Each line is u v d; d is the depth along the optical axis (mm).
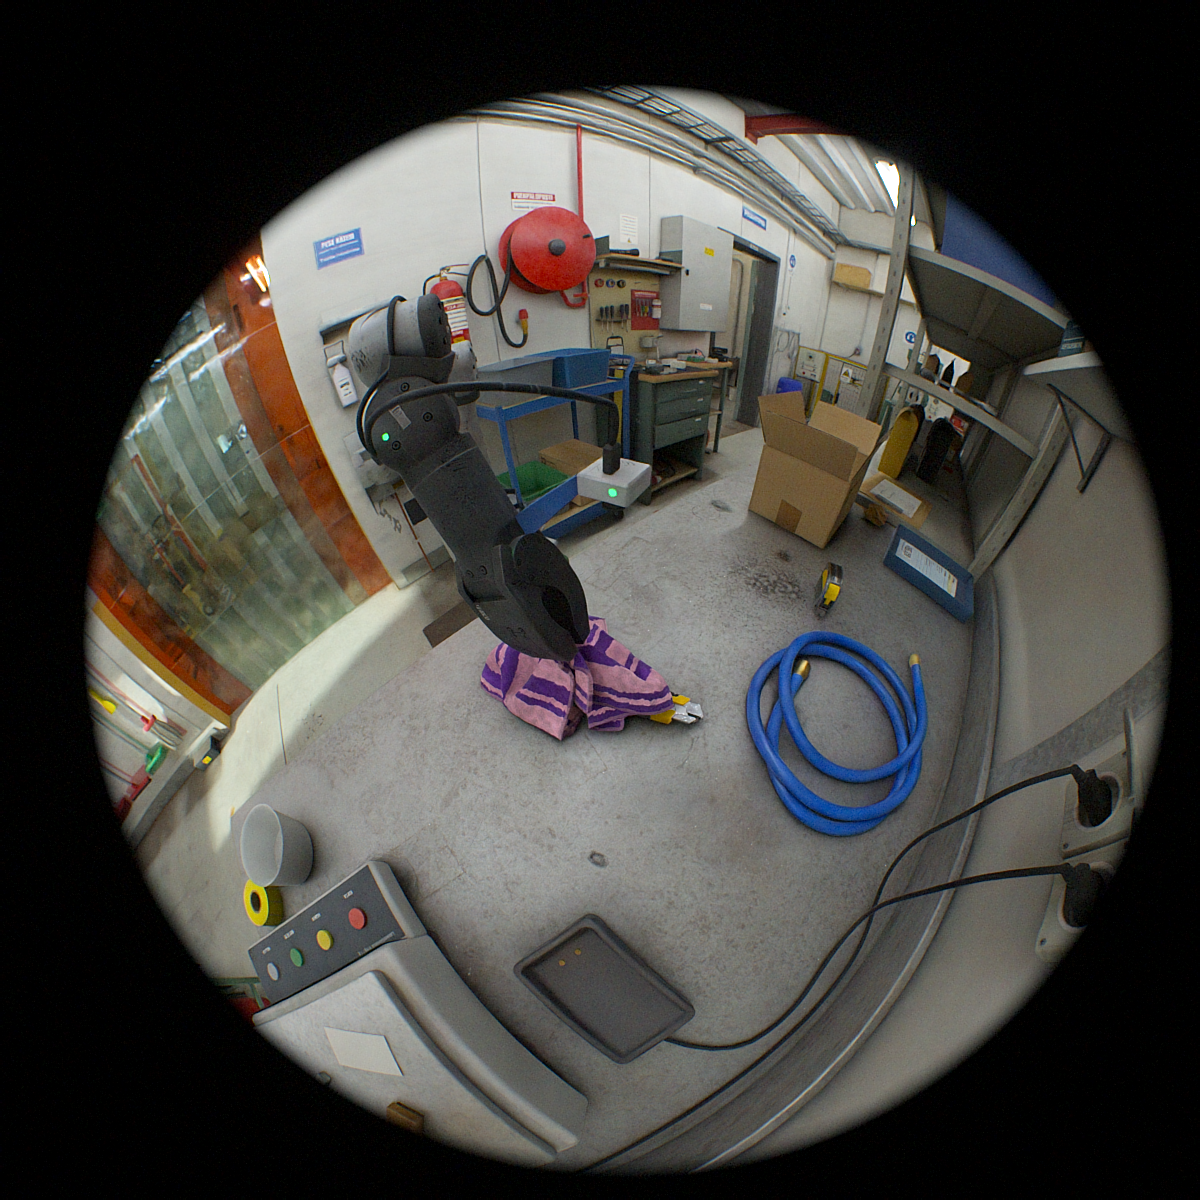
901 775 297
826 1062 89
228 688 1232
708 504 659
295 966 115
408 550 1641
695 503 660
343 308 573
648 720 376
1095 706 102
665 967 211
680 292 1469
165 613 1316
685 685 403
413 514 1357
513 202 660
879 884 235
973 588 478
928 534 652
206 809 721
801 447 471
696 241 1196
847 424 573
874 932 201
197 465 1826
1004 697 285
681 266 1284
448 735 359
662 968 210
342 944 154
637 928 238
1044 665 216
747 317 2488
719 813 308
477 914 237
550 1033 160
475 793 318
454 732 362
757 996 181
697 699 391
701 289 1526
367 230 408
